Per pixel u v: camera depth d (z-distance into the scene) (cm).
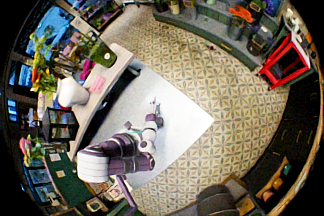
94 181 9.5
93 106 41.7
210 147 102.4
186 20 112.9
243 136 92.0
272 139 74.0
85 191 123.2
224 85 108.3
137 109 52.4
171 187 105.2
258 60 77.8
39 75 16.5
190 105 45.2
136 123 51.3
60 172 107.5
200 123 42.7
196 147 107.2
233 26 70.5
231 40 91.0
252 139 87.0
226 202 52.1
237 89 102.5
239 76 103.4
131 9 195.9
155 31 151.0
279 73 58.3
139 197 113.4
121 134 40.8
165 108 48.2
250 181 59.7
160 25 150.9
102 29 216.1
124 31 176.9
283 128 58.2
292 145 30.8
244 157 86.1
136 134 45.4
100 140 57.3
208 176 95.6
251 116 92.2
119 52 42.2
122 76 51.4
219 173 92.3
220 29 96.8
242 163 85.2
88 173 9.6
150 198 108.8
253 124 89.8
